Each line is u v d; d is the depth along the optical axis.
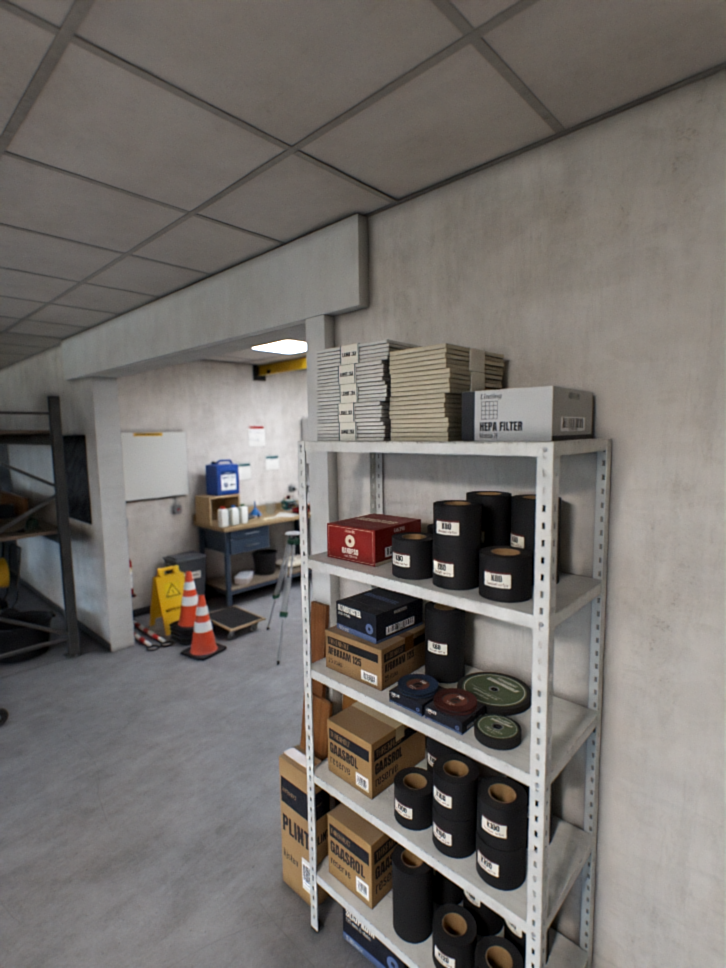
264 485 6.228
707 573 1.264
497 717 1.401
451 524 1.343
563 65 1.138
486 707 1.465
